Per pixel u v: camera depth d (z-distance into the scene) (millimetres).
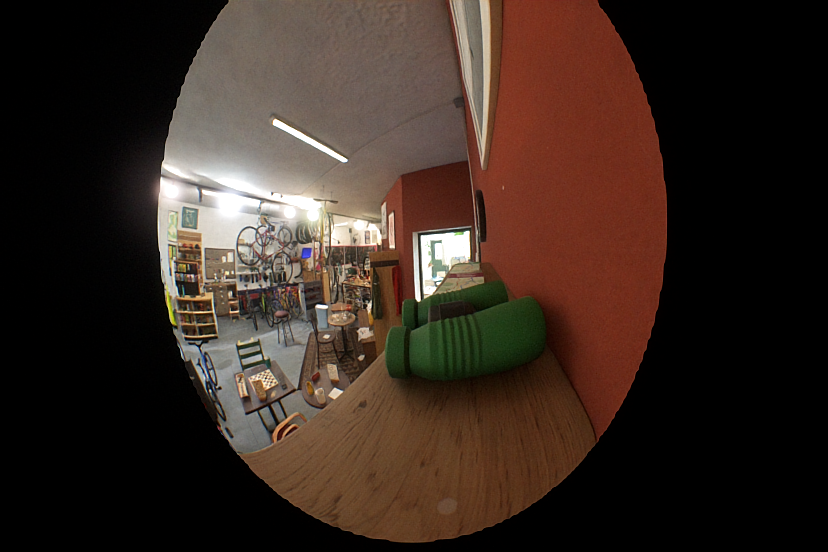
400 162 2384
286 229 5401
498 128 286
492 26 120
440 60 869
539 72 85
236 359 1183
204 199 1616
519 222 230
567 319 79
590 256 58
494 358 90
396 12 546
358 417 71
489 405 72
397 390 101
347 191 3375
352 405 81
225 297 2273
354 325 3957
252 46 349
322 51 665
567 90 57
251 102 714
